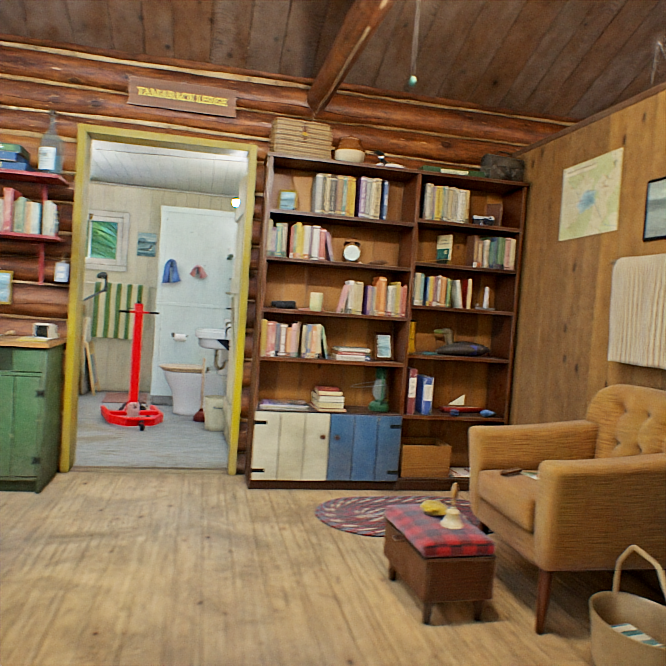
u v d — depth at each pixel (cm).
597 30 356.8
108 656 187.3
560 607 240.8
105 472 376.2
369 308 374.1
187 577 243.7
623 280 280.2
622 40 363.8
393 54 370.1
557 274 353.1
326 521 315.6
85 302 671.9
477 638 213.2
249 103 381.0
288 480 367.8
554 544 212.5
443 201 380.0
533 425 278.9
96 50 361.8
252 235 383.5
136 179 640.4
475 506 268.5
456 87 396.0
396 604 233.7
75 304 364.5
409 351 392.5
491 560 222.5
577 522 212.7
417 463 384.4
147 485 356.5
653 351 260.6
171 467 397.2
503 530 244.2
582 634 221.1
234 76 379.3
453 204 381.4
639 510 216.9
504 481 246.2
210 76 377.1
